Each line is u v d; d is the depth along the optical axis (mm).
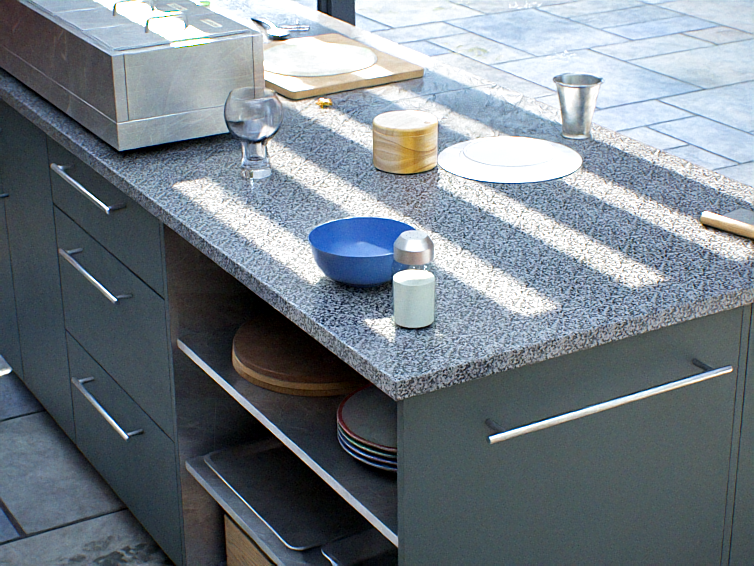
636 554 2450
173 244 2808
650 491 2418
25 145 3446
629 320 2228
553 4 8235
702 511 2496
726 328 2380
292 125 3121
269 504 2821
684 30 7664
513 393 2202
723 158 5810
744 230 2507
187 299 2861
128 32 2974
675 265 2411
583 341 2196
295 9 4082
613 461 2353
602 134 3041
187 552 3054
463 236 2537
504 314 2246
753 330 2413
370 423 2479
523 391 2211
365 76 3383
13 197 3622
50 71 3176
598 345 2255
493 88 3356
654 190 2735
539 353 2161
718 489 2498
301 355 2703
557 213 2632
